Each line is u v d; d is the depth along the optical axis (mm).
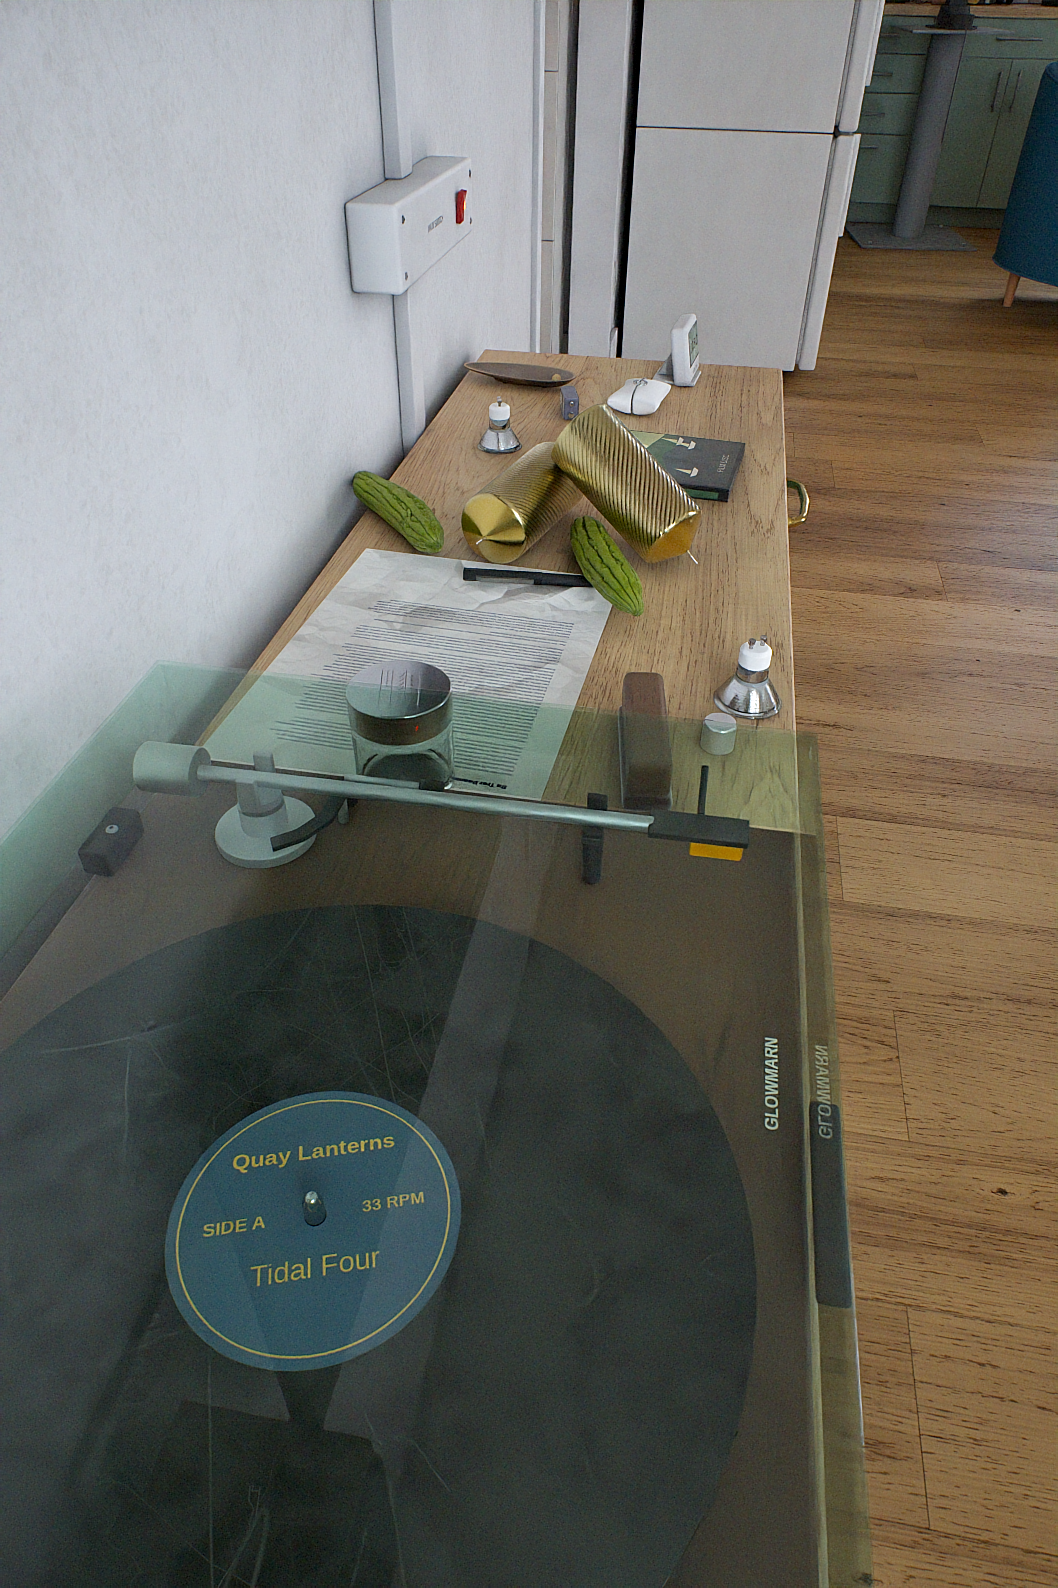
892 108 5008
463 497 1040
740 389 1315
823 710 1846
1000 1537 875
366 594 878
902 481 2674
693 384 1318
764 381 1342
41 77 508
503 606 864
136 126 592
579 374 1355
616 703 754
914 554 2342
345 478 1008
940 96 4658
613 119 2759
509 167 1554
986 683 1922
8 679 539
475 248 1408
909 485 2654
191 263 671
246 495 793
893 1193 1120
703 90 2864
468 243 1368
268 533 842
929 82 4650
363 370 1022
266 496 830
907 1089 1224
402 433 1172
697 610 864
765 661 726
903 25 4715
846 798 1651
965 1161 1151
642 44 2826
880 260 4689
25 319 518
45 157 518
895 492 2617
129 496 631
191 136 652
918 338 3708
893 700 1874
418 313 1120
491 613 855
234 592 793
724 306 3191
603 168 2833
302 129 814
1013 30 4750
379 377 1073
